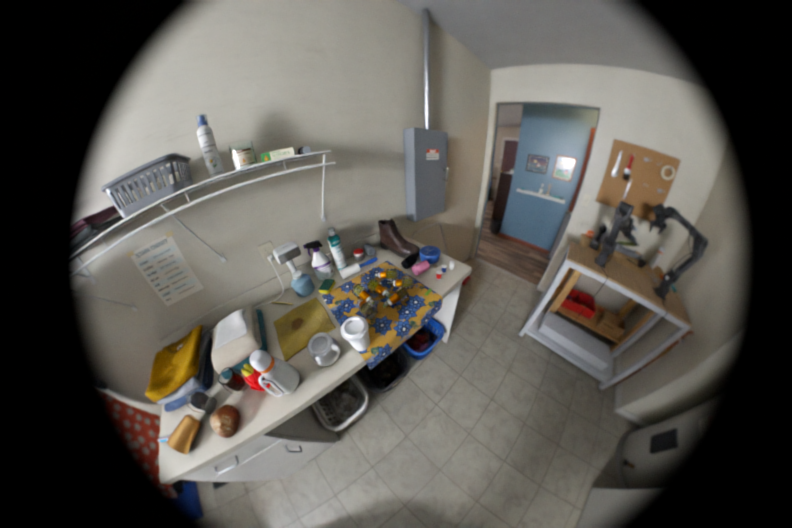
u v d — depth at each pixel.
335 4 0.313
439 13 0.516
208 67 0.201
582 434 0.607
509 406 0.921
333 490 0.518
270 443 0.339
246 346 0.410
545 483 0.447
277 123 0.481
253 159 0.395
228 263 0.544
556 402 0.856
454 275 0.844
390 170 0.972
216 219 0.457
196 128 0.280
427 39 0.609
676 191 0.489
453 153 1.314
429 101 0.845
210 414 0.257
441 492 0.535
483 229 3.403
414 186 1.045
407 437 0.826
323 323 0.612
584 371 0.978
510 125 3.682
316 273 0.809
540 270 2.194
